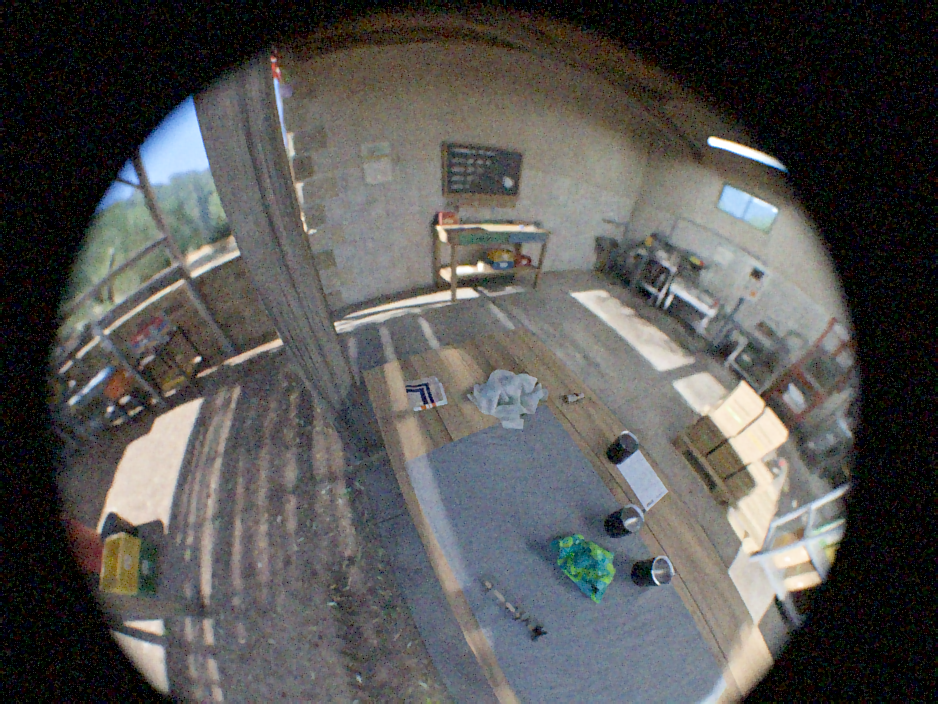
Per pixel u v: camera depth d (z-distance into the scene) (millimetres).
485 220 2633
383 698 670
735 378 2189
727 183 1440
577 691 282
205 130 171
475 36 747
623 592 413
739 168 1122
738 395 989
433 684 735
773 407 1863
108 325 1038
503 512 559
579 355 2212
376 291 2819
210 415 1691
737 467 1054
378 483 1407
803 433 1526
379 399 780
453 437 694
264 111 213
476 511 562
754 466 927
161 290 1305
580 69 738
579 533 517
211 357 2248
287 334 676
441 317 2563
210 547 1013
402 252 2575
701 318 2545
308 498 1317
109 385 1179
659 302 3074
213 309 1909
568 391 814
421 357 911
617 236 3561
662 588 399
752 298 1635
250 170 302
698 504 1229
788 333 1439
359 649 824
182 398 1825
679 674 245
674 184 2178
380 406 762
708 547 438
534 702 279
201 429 1589
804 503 975
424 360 900
